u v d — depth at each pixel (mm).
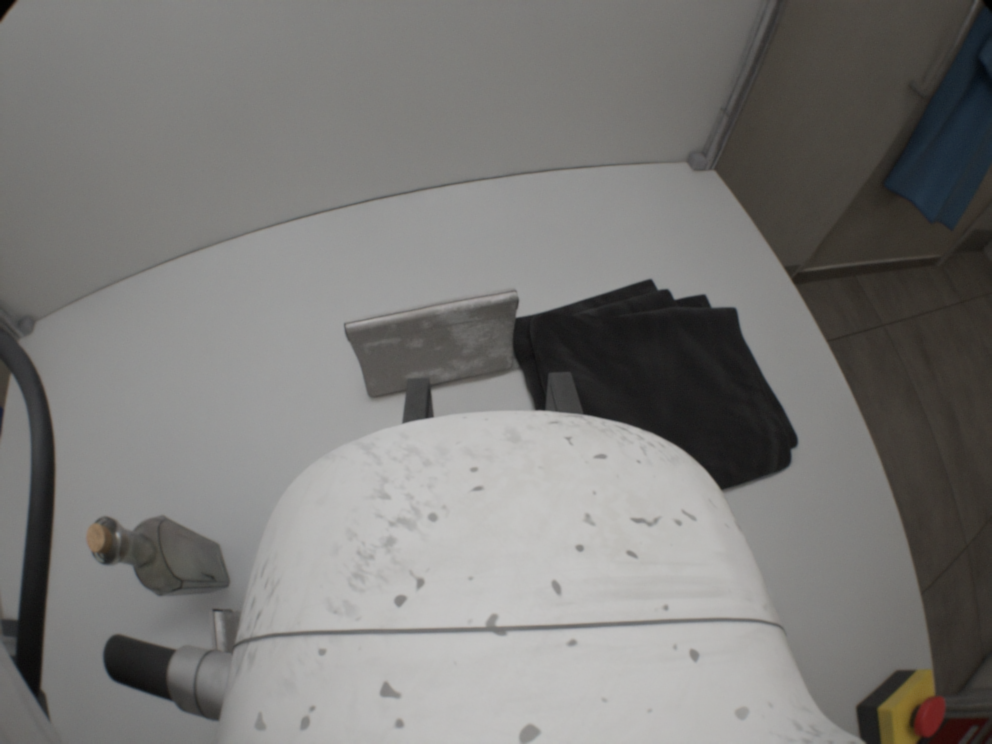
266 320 412
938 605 944
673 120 476
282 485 349
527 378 388
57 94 207
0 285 323
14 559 279
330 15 278
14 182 243
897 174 864
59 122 230
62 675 242
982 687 658
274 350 399
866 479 373
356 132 396
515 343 399
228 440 361
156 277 431
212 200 400
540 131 458
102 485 331
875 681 284
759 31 346
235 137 348
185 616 295
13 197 254
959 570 989
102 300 416
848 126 679
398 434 59
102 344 392
